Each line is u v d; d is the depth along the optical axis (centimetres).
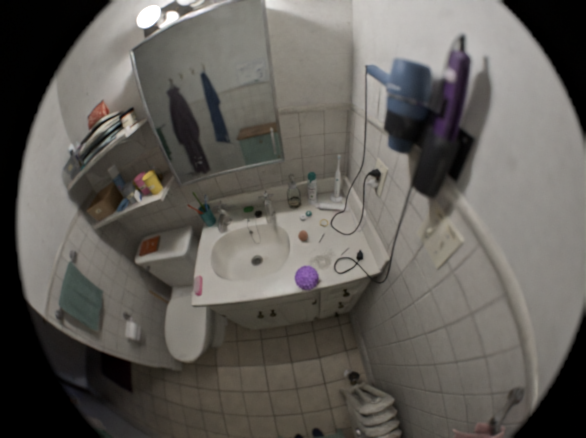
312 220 84.9
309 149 78.1
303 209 89.7
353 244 75.2
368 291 86.6
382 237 64.6
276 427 73.7
